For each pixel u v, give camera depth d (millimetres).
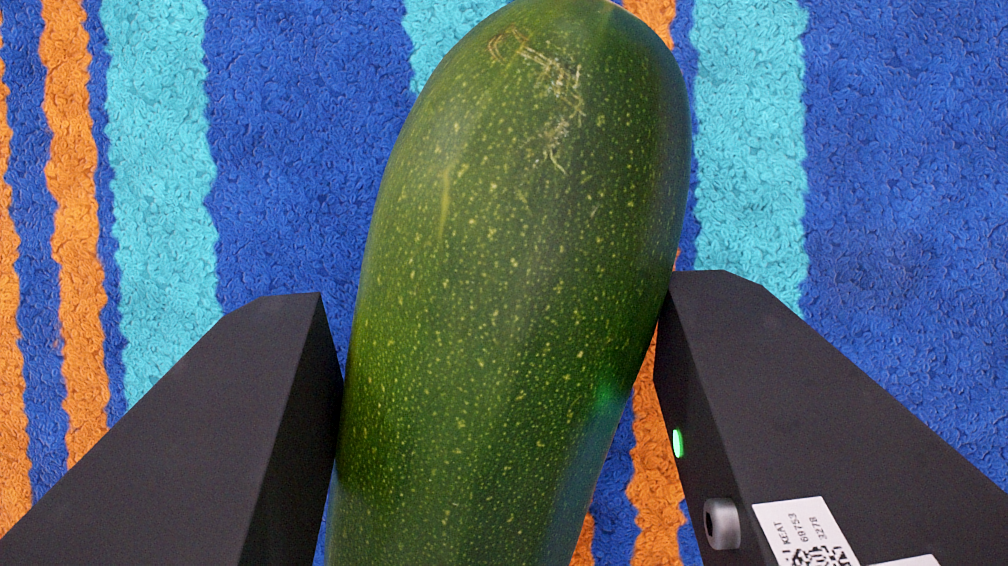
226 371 105
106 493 88
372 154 151
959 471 85
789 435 90
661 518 152
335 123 151
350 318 153
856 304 147
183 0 151
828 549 77
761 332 106
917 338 147
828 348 102
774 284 148
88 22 153
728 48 146
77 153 154
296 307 116
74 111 154
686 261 149
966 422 148
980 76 144
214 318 155
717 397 95
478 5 148
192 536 82
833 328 148
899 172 146
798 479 84
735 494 85
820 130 146
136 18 152
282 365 105
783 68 146
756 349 103
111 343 156
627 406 151
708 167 147
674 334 113
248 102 152
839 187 146
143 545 82
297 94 151
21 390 158
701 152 147
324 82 151
